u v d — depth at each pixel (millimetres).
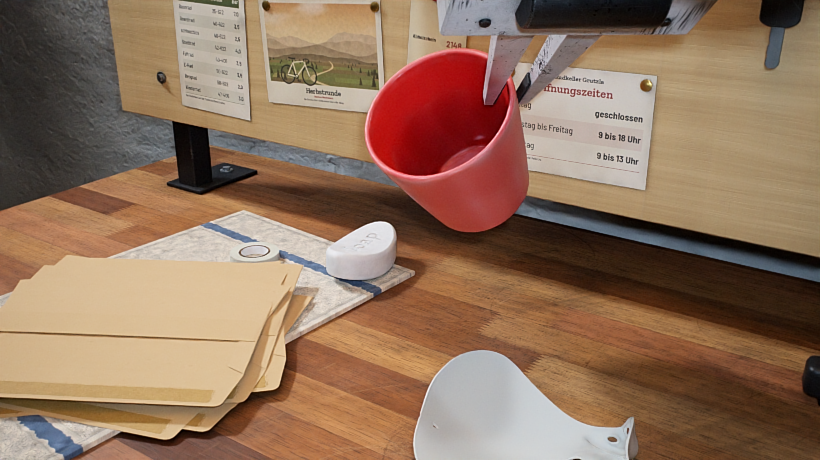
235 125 856
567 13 361
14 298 649
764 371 594
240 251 763
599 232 913
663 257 784
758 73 549
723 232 599
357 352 617
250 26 798
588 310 681
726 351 620
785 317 671
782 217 571
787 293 712
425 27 685
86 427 521
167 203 920
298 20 760
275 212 894
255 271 699
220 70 841
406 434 522
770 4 507
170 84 894
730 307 687
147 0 870
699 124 583
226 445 511
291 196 943
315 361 605
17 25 1398
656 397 562
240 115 846
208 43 838
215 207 908
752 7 538
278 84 801
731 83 561
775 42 513
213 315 627
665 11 367
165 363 567
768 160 564
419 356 612
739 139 570
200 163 955
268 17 780
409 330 649
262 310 635
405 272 741
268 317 630
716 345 628
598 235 835
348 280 725
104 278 681
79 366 563
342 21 732
